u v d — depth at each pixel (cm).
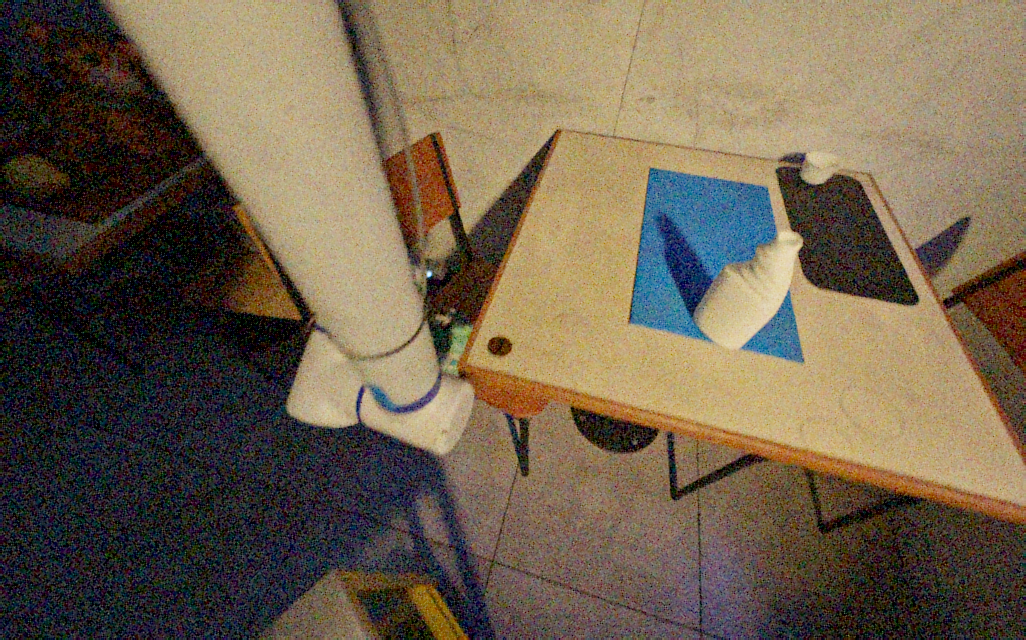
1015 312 67.7
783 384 48.5
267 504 106.4
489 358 50.5
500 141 98.5
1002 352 88.5
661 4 68.2
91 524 102.9
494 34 79.3
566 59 79.3
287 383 129.7
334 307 26.2
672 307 55.6
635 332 53.3
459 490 109.2
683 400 47.0
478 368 49.5
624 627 90.7
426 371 38.1
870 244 65.1
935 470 42.1
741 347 51.4
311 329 47.7
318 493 108.4
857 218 69.5
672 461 114.9
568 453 116.1
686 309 55.4
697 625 91.1
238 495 107.8
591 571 97.6
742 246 64.1
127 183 74.1
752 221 68.2
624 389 47.8
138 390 127.5
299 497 107.6
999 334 69.3
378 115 102.3
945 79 65.8
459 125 98.1
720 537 102.6
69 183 70.4
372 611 92.1
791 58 69.3
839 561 99.5
